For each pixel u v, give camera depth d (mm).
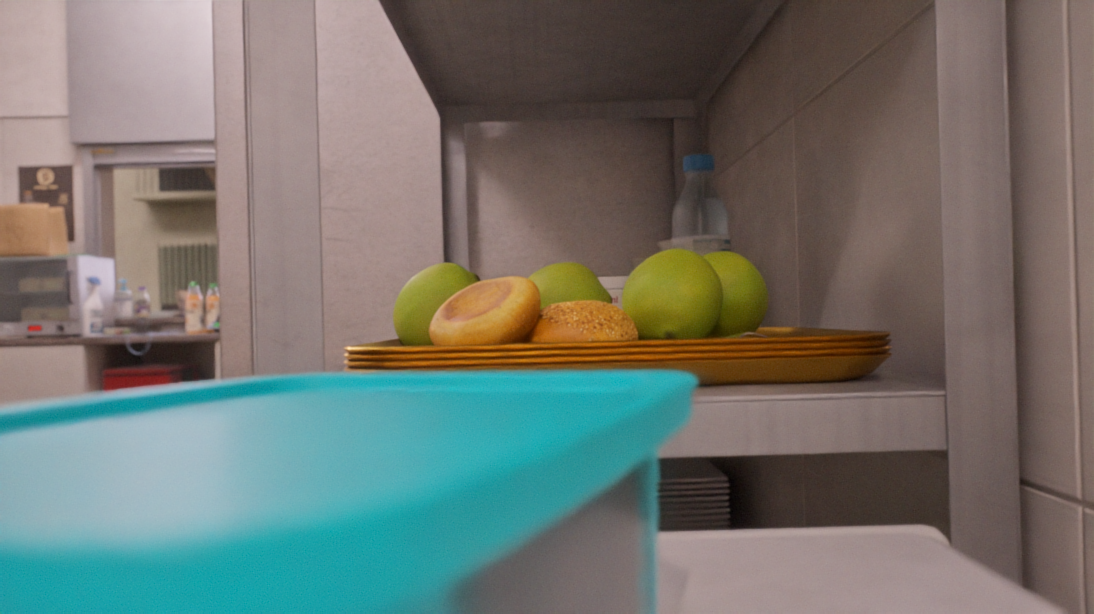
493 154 1384
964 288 446
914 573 310
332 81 1383
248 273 1383
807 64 816
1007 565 445
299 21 444
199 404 242
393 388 275
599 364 494
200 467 136
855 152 699
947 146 446
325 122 1382
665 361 495
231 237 1383
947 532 556
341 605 79
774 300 957
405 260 1382
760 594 292
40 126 4369
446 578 91
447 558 91
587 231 1385
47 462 145
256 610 75
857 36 688
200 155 4348
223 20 1384
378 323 1382
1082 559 417
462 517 94
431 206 1383
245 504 107
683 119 1325
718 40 1039
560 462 121
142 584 73
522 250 1384
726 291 623
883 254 648
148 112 4297
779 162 922
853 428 448
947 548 345
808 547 348
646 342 495
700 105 1266
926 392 448
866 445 448
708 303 572
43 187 4359
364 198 1382
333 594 79
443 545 90
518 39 1014
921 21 573
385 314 1382
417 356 494
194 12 4301
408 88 1384
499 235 1384
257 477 126
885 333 504
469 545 95
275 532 77
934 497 573
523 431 133
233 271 1382
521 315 539
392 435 167
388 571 83
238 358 1382
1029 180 451
